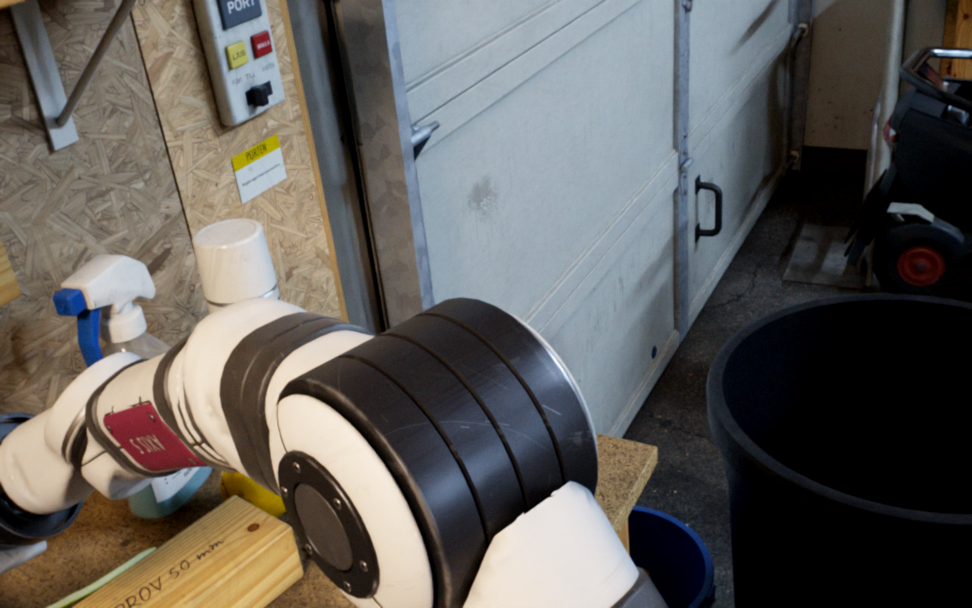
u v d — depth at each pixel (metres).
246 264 0.844
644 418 2.394
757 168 3.188
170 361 0.339
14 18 0.753
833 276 2.905
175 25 0.904
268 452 0.285
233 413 0.292
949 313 1.391
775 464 1.120
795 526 1.144
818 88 3.465
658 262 2.386
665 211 2.377
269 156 1.043
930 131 1.863
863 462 1.531
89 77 0.759
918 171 1.931
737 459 1.171
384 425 0.221
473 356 0.240
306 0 1.132
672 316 2.561
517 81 1.534
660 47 2.157
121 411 0.395
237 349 0.297
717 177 2.761
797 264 2.993
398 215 1.215
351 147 1.244
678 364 2.587
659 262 2.393
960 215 1.912
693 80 2.417
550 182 1.738
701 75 2.472
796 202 3.398
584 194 1.892
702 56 2.454
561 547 0.231
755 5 2.851
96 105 0.839
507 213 1.602
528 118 1.618
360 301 1.316
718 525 2.043
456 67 1.361
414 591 0.226
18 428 0.500
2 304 0.764
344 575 0.242
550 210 1.757
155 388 0.344
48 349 0.831
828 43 3.379
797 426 1.500
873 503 1.050
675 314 2.572
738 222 3.063
